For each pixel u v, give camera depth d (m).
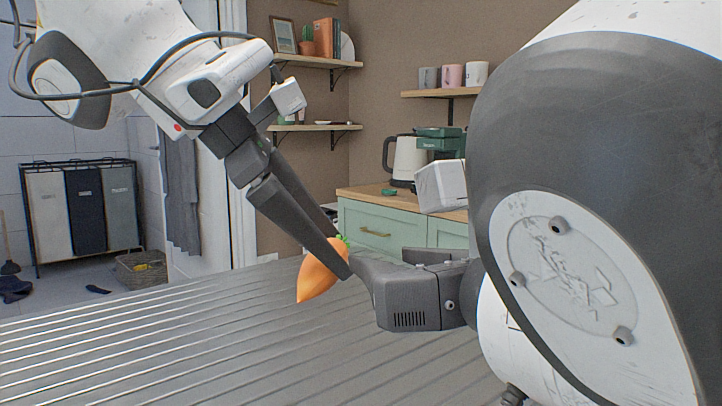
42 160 3.471
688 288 0.073
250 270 1.328
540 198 0.093
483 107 0.109
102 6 0.336
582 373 0.119
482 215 0.112
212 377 0.775
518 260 0.111
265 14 2.067
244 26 1.990
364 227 1.675
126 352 0.860
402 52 2.116
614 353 0.100
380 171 2.336
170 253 2.930
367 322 0.991
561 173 0.085
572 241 0.092
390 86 2.205
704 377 0.079
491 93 0.106
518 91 0.095
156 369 0.805
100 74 0.371
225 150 0.402
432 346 0.883
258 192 0.363
